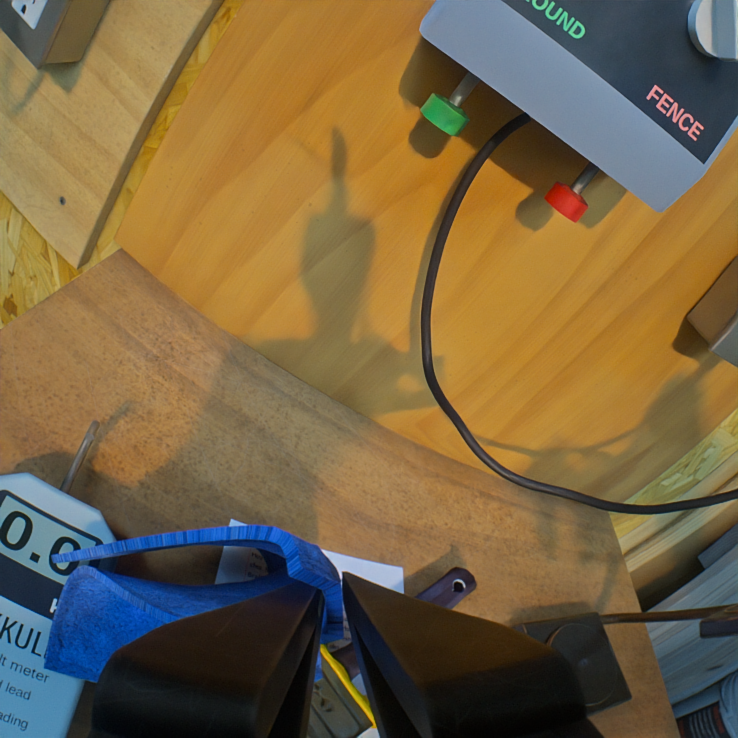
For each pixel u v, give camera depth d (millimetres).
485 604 176
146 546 72
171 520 147
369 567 179
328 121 287
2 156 303
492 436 309
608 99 195
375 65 283
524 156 284
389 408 309
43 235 308
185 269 304
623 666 127
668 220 285
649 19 189
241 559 147
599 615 174
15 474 101
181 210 299
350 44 282
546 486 210
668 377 298
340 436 278
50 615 52
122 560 108
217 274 303
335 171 290
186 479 177
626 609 190
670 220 285
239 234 299
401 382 306
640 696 96
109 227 324
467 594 171
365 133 287
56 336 200
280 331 306
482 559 218
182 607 72
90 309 237
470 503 271
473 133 284
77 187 300
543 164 284
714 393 299
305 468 234
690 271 288
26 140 299
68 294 233
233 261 301
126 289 275
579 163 283
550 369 300
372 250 295
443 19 200
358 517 215
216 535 70
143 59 287
